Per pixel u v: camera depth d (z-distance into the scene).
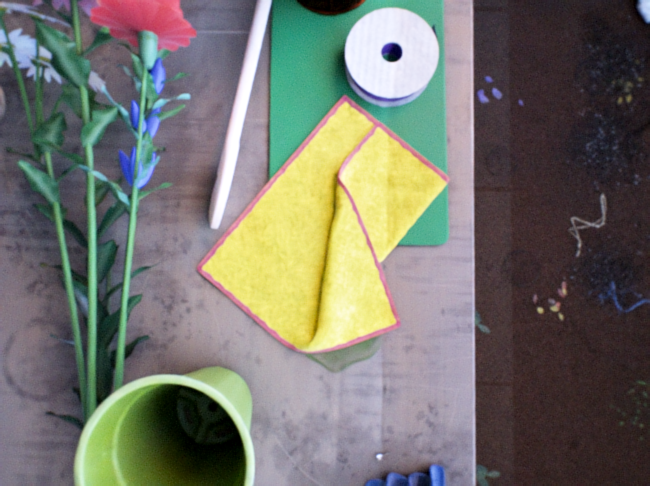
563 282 1.149
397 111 0.372
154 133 0.342
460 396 0.353
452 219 0.366
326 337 0.345
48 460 0.353
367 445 0.350
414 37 0.355
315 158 0.367
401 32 0.355
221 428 0.351
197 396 0.350
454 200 0.368
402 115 0.372
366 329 0.356
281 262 0.362
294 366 0.357
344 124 0.370
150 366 0.359
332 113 0.371
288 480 0.349
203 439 0.348
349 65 0.353
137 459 0.289
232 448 0.330
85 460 0.247
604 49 1.206
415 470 0.348
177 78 0.364
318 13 0.381
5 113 0.380
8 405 0.357
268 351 0.358
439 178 0.361
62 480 0.351
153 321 0.362
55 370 0.359
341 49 0.378
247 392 0.340
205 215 0.370
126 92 0.381
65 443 0.354
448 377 0.354
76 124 0.379
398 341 0.358
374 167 0.364
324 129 0.369
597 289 1.146
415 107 0.372
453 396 0.353
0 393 0.358
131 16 0.272
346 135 0.369
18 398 0.358
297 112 0.373
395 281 0.362
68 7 0.321
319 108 0.374
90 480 0.250
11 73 0.384
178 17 0.279
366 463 0.349
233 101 0.379
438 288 0.361
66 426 0.355
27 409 0.357
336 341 0.352
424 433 0.351
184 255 0.367
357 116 0.370
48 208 0.331
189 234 0.368
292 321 0.357
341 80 0.376
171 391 0.334
